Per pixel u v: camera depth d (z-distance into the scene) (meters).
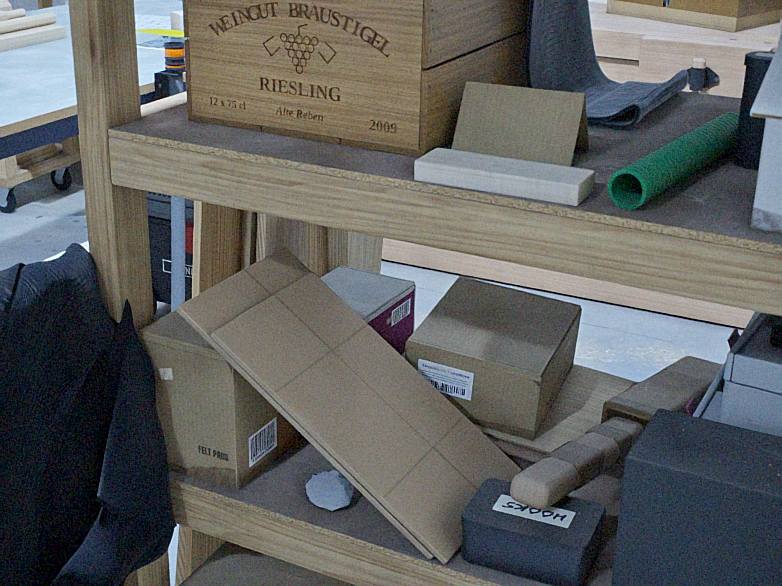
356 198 1.275
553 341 1.667
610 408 1.609
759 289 1.100
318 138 1.376
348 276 1.934
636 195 1.196
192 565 2.110
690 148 1.251
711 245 1.108
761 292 1.100
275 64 1.370
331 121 1.360
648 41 3.352
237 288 1.541
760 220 1.114
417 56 1.281
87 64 1.387
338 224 1.298
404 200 1.248
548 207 1.174
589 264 1.173
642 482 1.250
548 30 1.540
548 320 1.719
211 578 1.675
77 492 1.564
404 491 1.434
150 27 3.335
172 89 2.705
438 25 1.283
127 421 1.504
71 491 1.561
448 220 1.231
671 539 1.256
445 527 1.429
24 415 1.435
